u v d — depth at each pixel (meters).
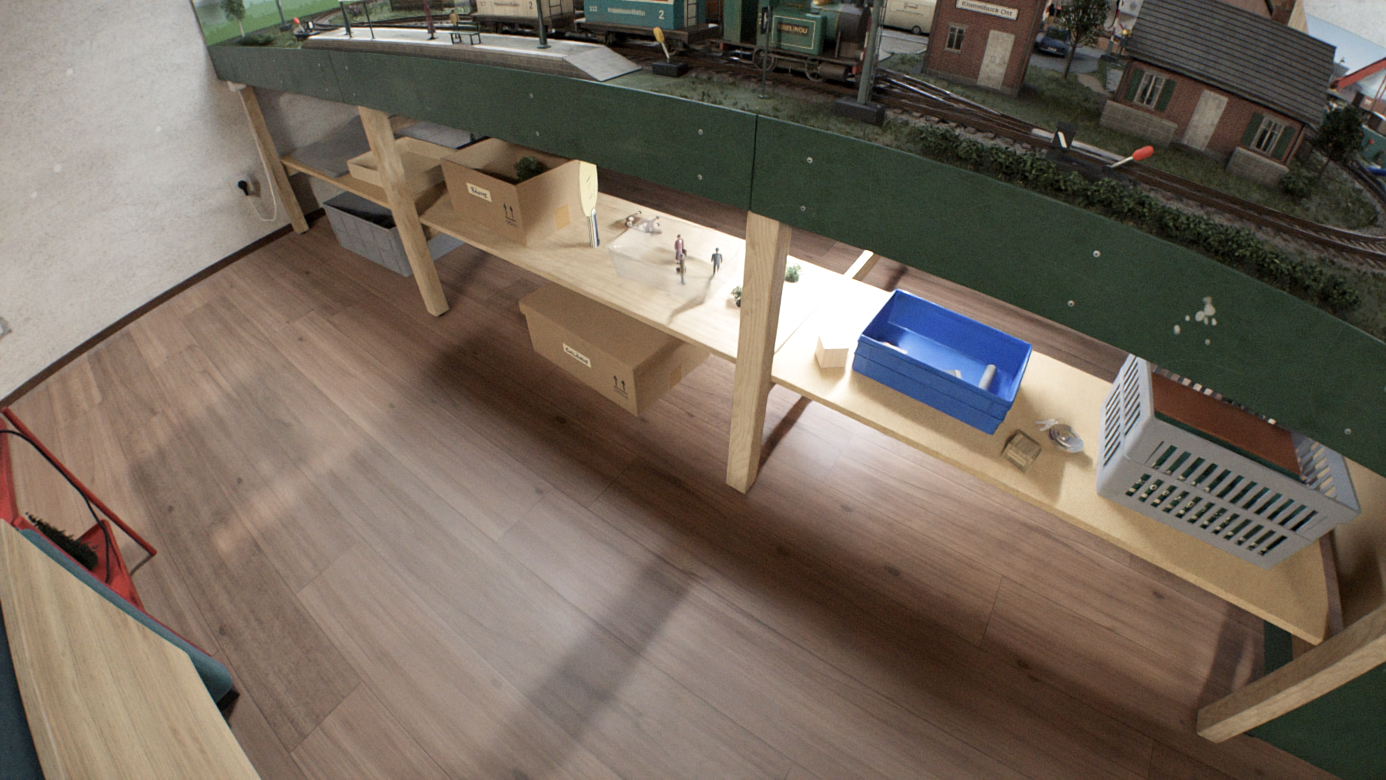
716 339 1.131
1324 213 0.604
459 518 1.211
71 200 1.410
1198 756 0.819
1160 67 0.689
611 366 1.366
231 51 1.461
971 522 1.223
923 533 1.203
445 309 1.746
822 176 0.650
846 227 0.673
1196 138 0.708
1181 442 0.703
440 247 2.002
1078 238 0.515
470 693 0.941
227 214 1.947
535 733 0.899
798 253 2.056
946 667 0.987
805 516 1.235
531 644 1.015
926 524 1.220
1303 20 1.433
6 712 0.332
